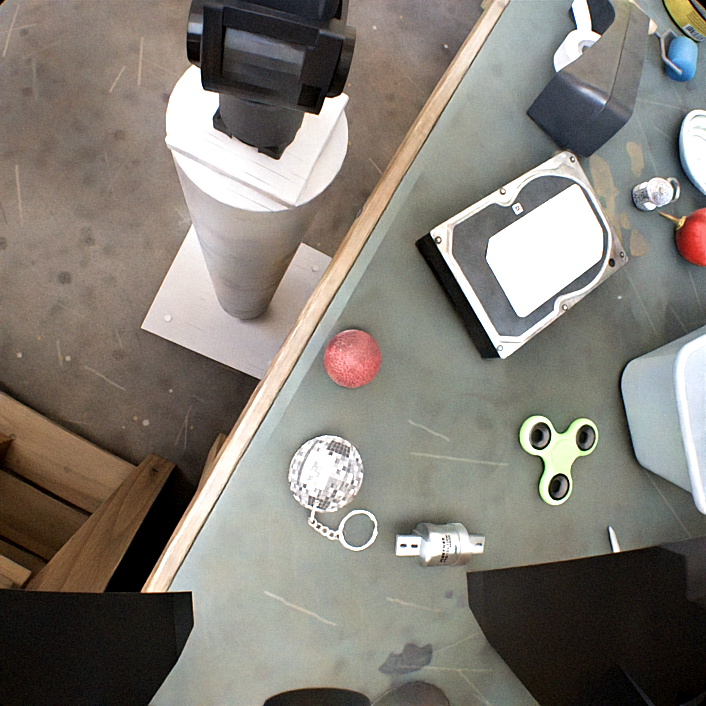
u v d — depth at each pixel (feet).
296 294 3.698
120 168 3.375
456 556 0.905
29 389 3.164
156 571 0.836
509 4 1.091
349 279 0.950
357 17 3.950
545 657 0.261
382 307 0.969
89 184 3.309
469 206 1.033
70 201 3.268
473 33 1.062
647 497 1.173
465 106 1.039
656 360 1.017
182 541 0.845
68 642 0.215
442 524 0.996
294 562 0.904
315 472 0.906
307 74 0.618
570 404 1.100
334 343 0.848
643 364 1.059
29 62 3.160
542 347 1.080
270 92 0.660
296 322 0.994
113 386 3.338
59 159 3.244
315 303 0.928
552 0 1.135
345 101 1.054
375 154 3.962
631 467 1.156
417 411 0.986
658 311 1.196
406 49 4.078
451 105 1.028
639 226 1.185
